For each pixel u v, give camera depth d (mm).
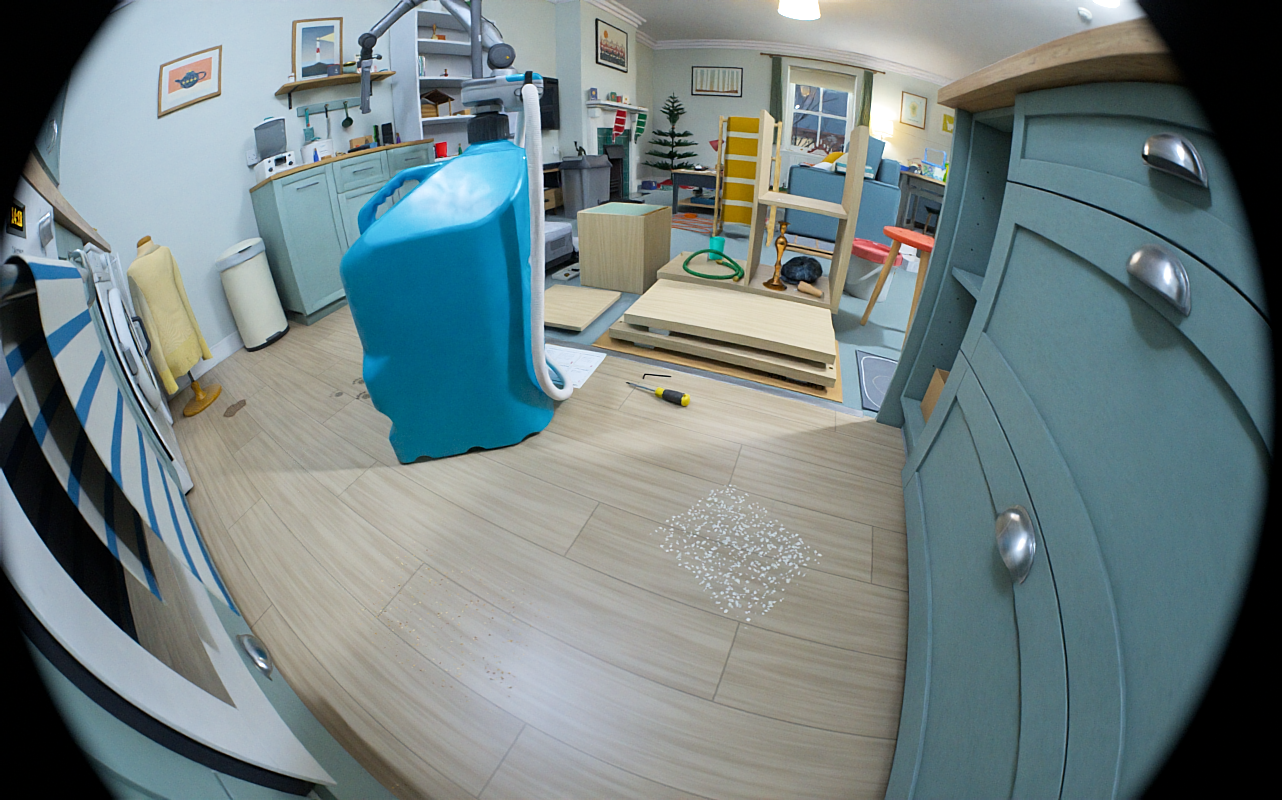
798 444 961
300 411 1072
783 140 4916
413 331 720
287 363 1347
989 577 317
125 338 476
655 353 1316
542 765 410
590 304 1563
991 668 238
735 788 376
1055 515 226
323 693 433
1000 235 404
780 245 1388
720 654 557
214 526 659
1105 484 166
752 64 4380
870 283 1758
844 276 1301
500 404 878
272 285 1469
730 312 1310
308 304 1578
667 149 5721
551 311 1514
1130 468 135
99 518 88
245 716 151
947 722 258
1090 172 163
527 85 553
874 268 1690
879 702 446
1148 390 121
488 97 627
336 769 233
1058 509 224
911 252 2538
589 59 3157
